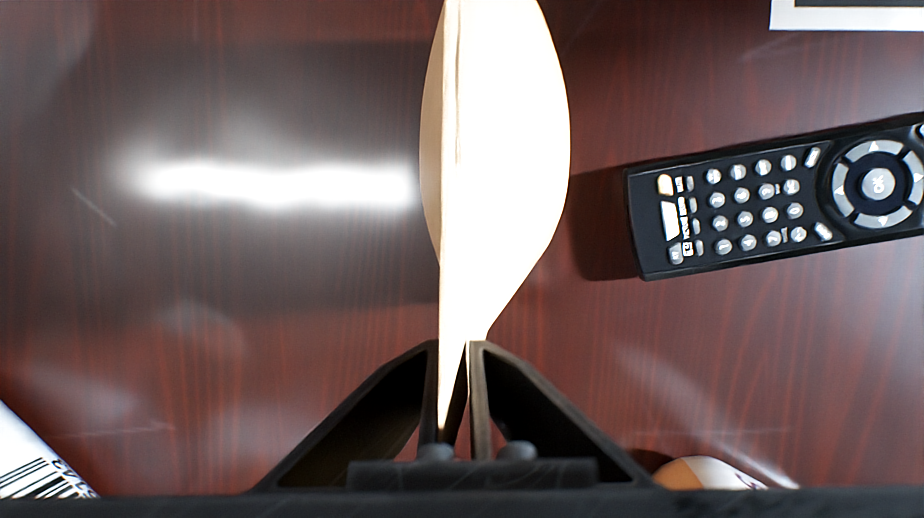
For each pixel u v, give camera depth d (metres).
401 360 0.105
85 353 0.313
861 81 0.261
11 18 0.301
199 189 0.298
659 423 0.284
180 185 0.299
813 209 0.249
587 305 0.283
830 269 0.269
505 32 0.136
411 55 0.281
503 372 0.108
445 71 0.078
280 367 0.302
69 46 0.299
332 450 0.094
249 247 0.298
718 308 0.276
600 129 0.275
